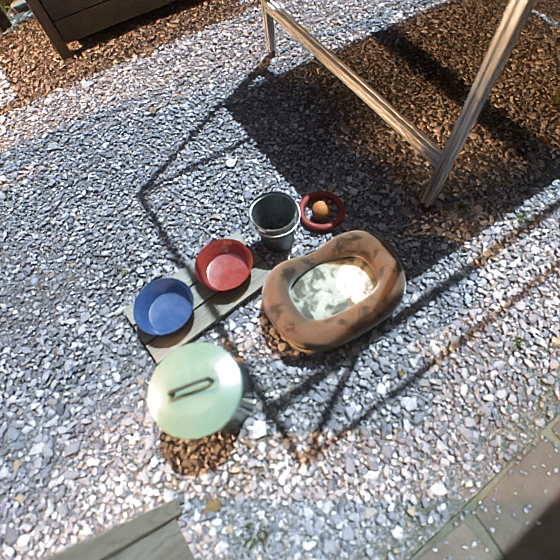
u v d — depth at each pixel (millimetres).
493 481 869
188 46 1545
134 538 607
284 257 1130
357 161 1291
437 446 899
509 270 1109
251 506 845
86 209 1197
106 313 1040
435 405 949
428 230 1174
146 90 1444
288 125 1348
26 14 1674
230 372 757
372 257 1003
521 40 1577
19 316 1044
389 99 1425
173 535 744
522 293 1082
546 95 1442
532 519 832
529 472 874
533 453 891
